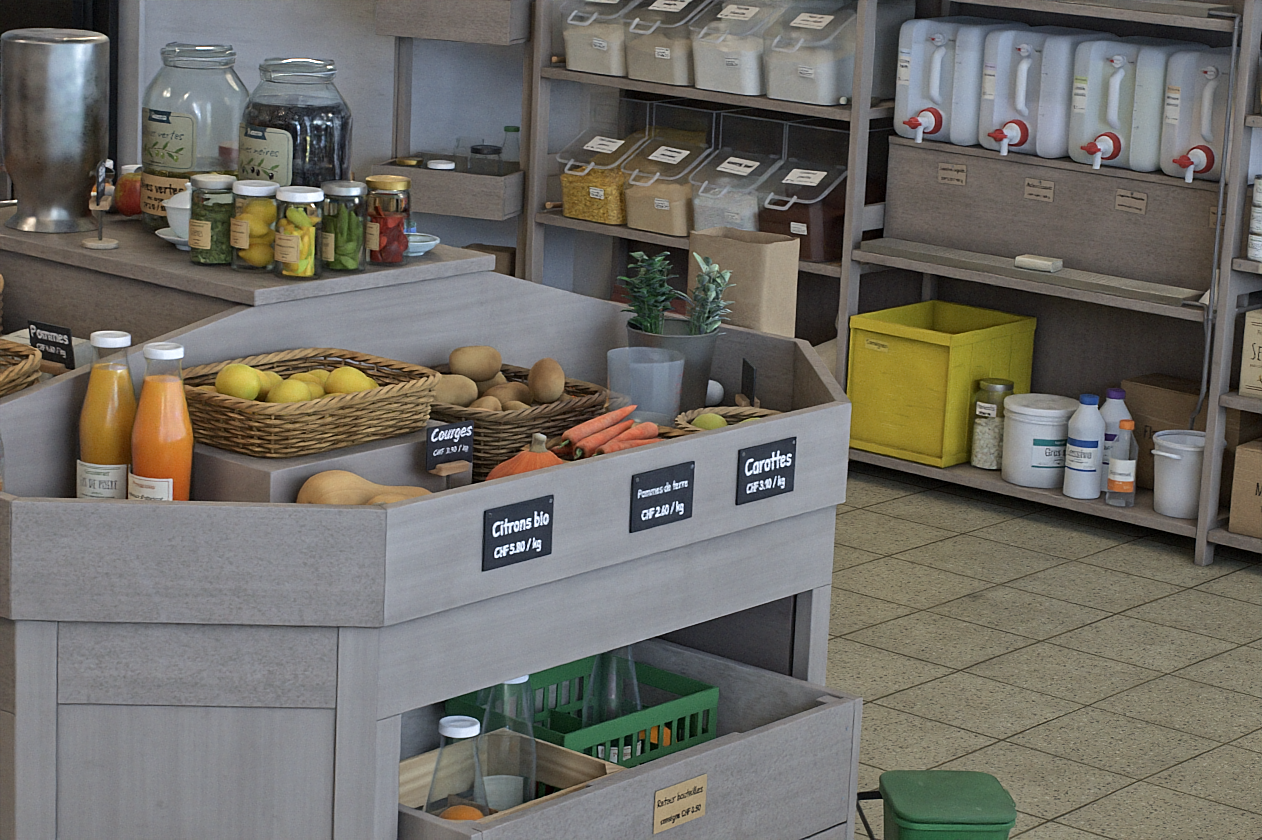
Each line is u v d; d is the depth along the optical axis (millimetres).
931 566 6876
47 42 4672
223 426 4115
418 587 3818
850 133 7450
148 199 4759
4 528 3723
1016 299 7675
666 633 4698
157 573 3743
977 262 7271
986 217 7385
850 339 7547
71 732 3797
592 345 4966
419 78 8585
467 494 3858
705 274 4843
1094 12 6965
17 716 3782
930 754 5607
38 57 4677
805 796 4381
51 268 4663
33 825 3815
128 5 8616
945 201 7455
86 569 3735
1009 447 7308
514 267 8339
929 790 4812
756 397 4966
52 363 4270
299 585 3761
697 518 4234
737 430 4268
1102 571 6901
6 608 3743
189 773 3821
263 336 4398
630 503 4114
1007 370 7574
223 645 3784
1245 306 6979
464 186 8100
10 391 4109
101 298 4598
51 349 4273
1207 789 5488
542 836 3936
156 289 4514
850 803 4472
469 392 4510
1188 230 7033
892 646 6259
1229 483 7168
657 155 7921
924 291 7807
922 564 6889
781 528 4411
